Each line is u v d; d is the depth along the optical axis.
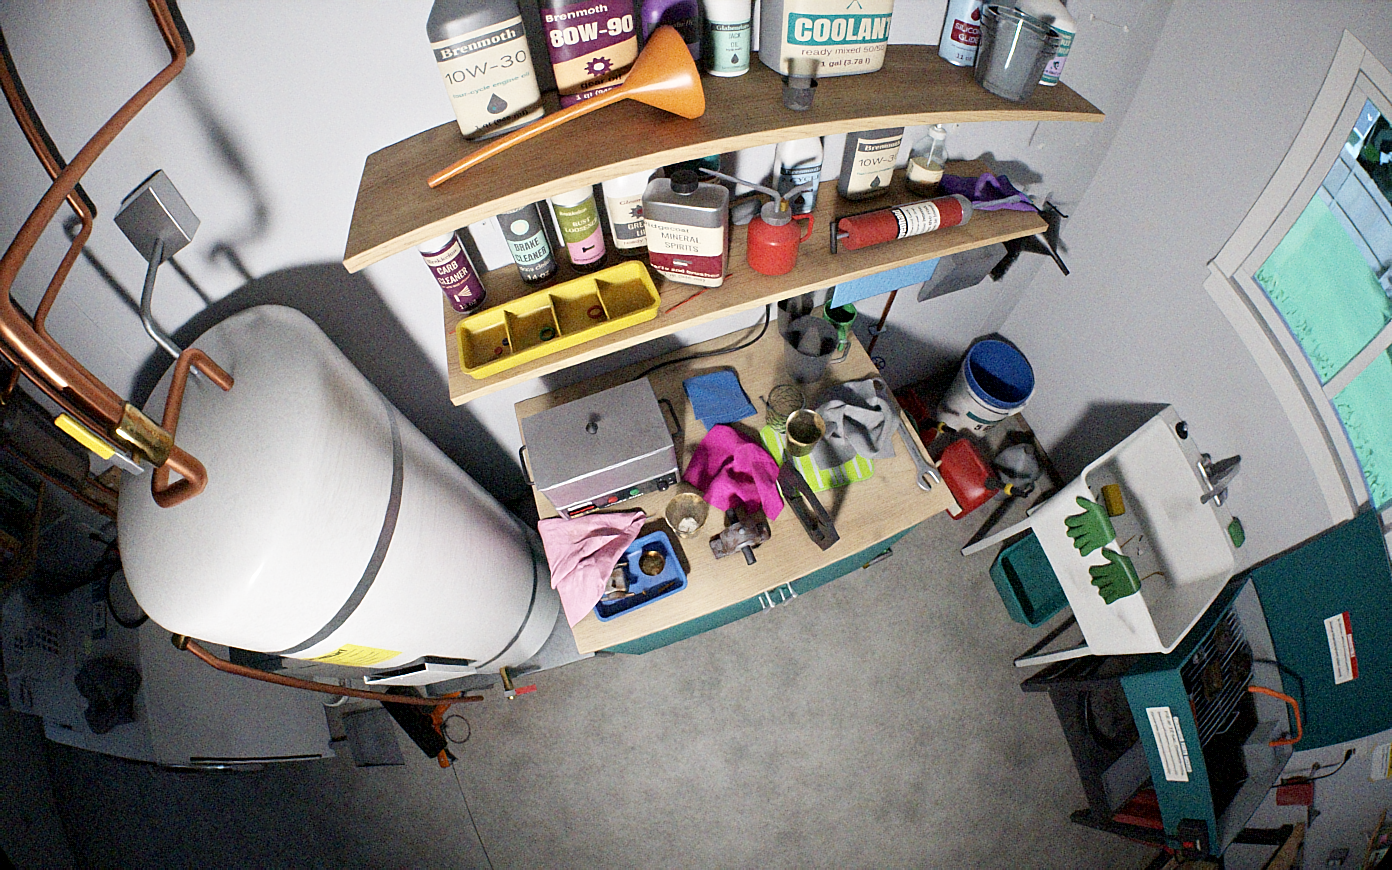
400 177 0.508
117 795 0.865
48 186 0.225
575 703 1.598
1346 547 0.462
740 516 1.029
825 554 0.981
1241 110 0.569
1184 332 1.040
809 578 1.224
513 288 0.803
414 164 0.520
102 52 0.176
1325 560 0.537
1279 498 0.753
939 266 1.274
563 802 1.402
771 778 1.442
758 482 1.030
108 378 0.532
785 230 0.728
